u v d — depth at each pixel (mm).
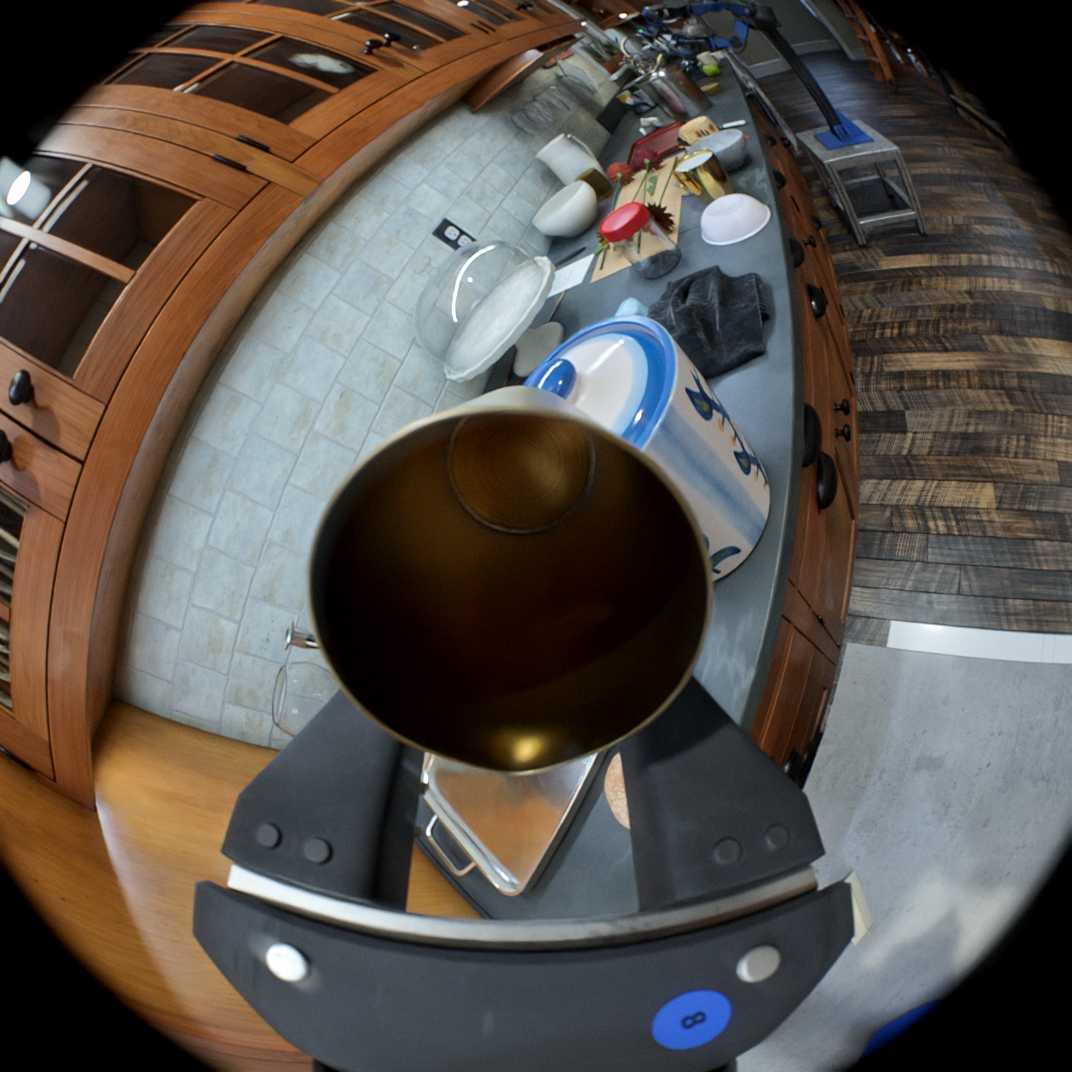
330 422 668
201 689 521
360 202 636
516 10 435
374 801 52
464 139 763
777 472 339
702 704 70
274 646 615
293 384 617
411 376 760
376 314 701
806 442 414
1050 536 417
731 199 452
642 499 73
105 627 341
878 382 1003
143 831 213
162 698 469
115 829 178
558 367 258
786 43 403
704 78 844
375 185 648
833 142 771
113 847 152
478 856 395
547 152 812
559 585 108
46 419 171
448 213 770
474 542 141
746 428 379
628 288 621
